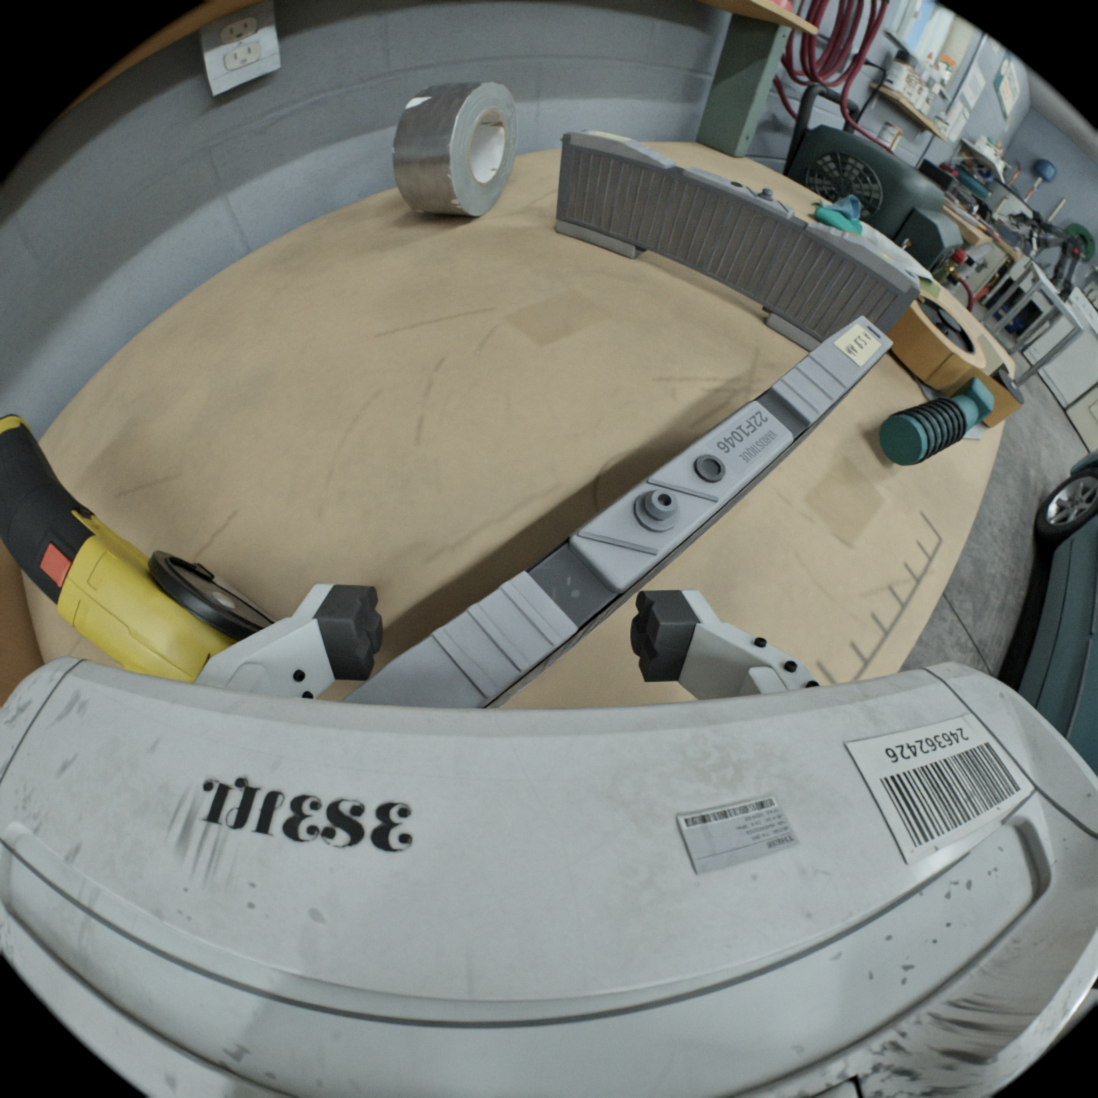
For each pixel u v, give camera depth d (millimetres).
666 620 91
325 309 249
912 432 205
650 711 55
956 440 222
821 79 272
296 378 227
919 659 1104
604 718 54
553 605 97
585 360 243
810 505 225
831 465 236
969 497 247
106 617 90
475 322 248
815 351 126
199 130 115
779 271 225
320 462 209
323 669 83
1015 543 1320
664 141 470
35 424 195
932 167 351
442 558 199
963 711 52
